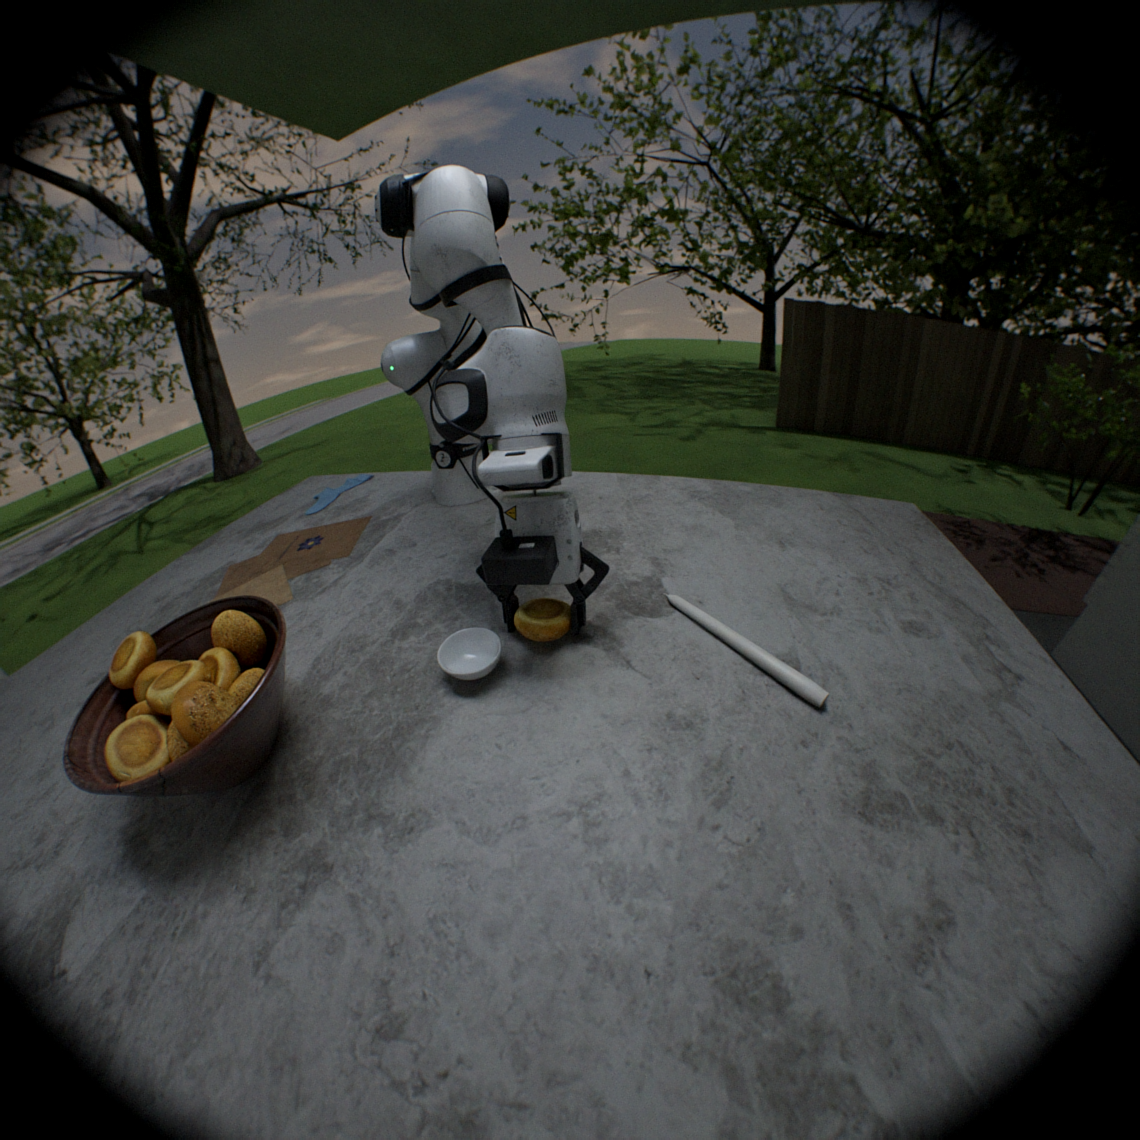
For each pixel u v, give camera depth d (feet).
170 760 0.825
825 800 0.909
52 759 1.018
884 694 1.167
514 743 1.233
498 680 1.474
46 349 28.185
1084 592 4.953
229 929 0.660
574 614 1.543
